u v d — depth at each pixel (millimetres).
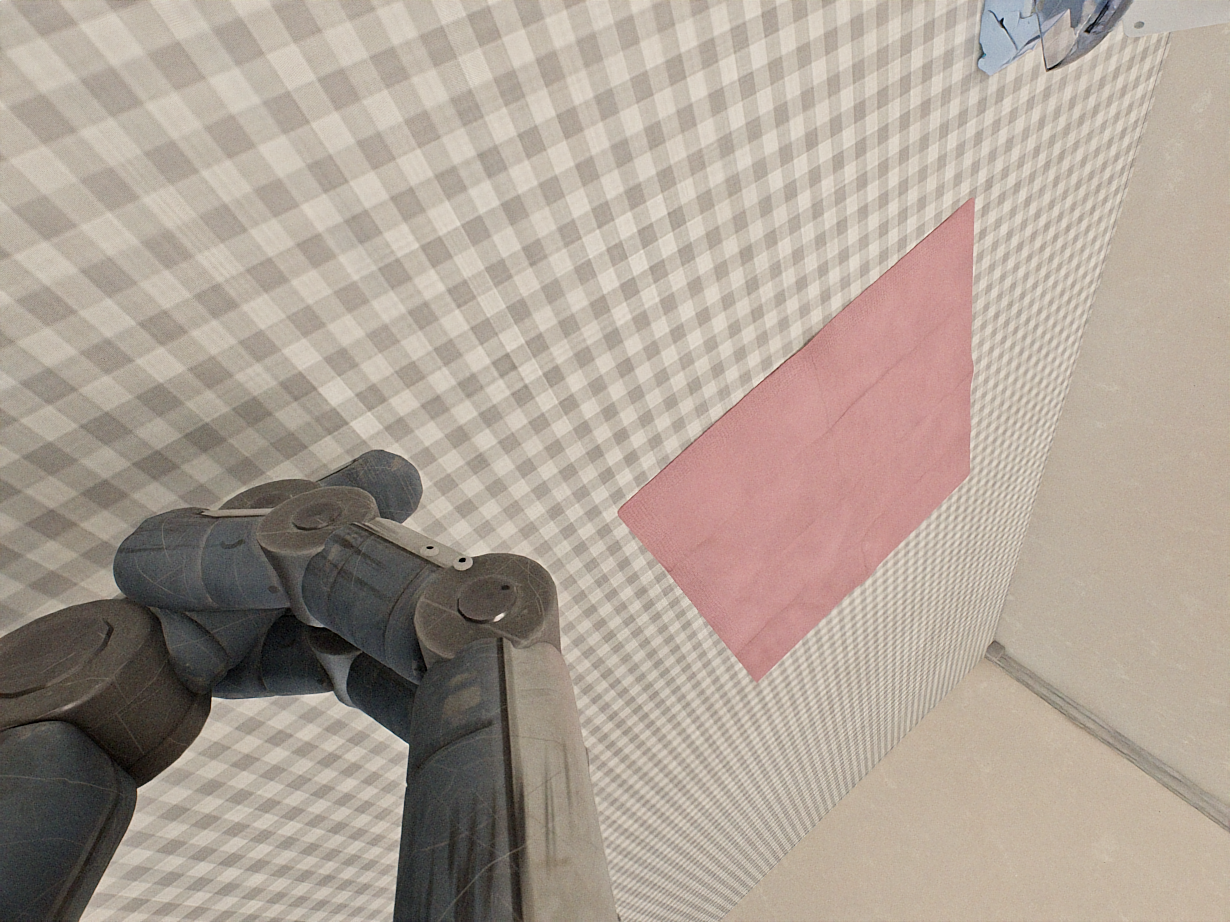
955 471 434
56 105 106
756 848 646
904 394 333
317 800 229
